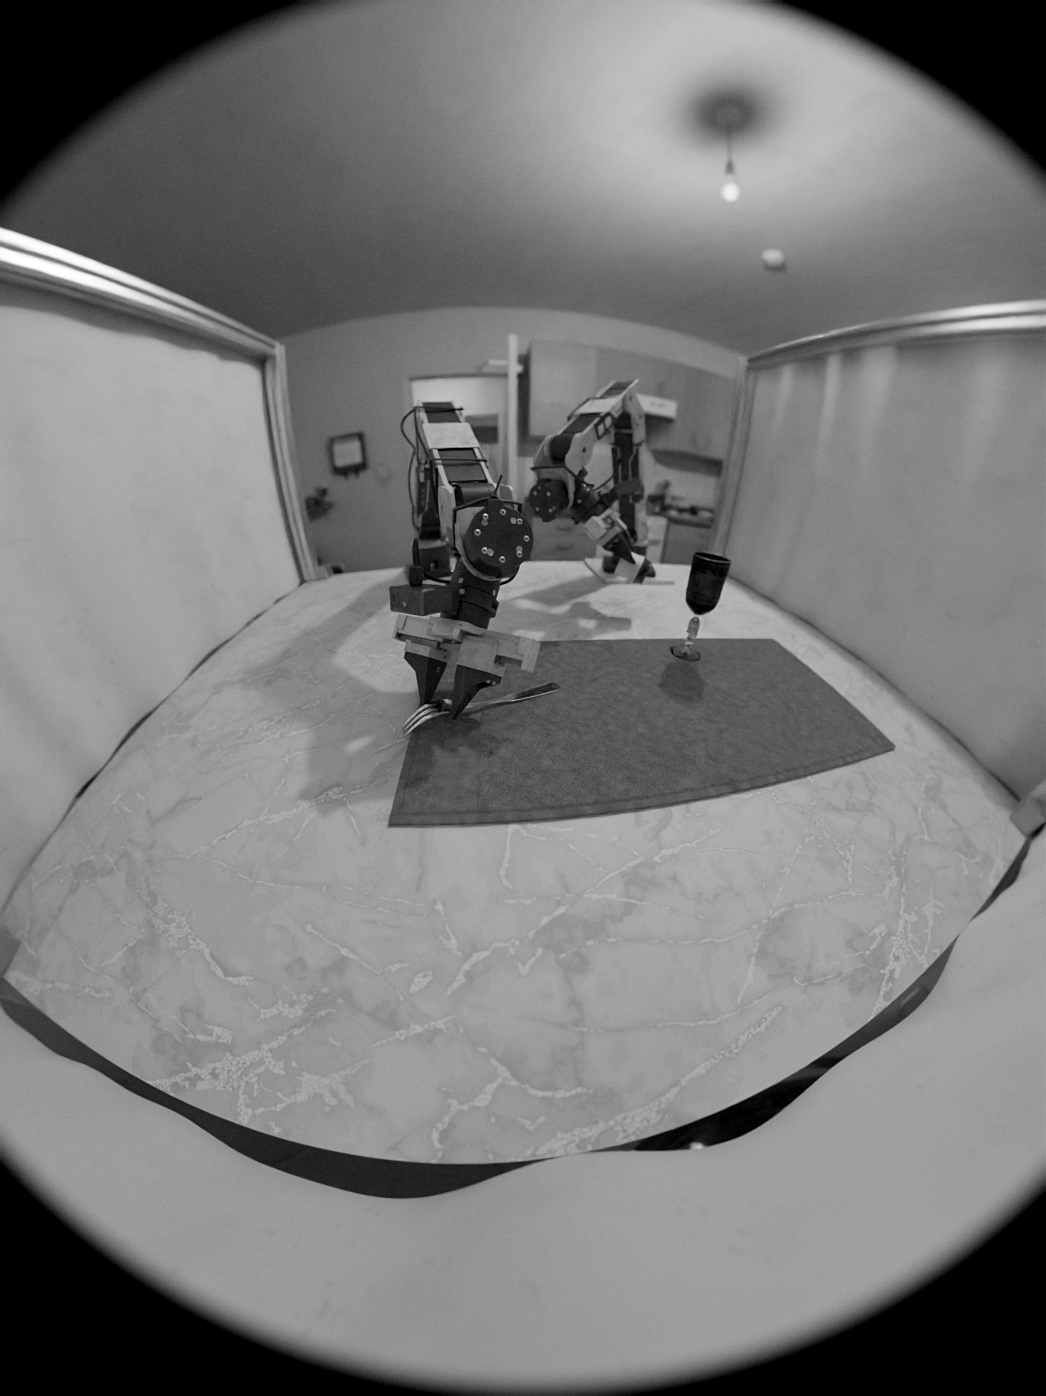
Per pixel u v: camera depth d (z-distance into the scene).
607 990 0.150
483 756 0.309
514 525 0.276
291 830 0.229
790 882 0.194
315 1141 0.059
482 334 1.724
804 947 0.150
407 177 0.410
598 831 0.247
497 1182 0.056
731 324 1.424
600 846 0.236
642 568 0.529
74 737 0.194
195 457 0.372
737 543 0.864
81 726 0.207
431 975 0.155
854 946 0.139
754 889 0.195
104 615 0.246
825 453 0.489
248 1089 0.070
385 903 0.191
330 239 0.644
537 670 0.436
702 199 0.465
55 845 0.132
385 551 2.658
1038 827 0.132
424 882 0.208
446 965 0.161
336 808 0.253
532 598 0.671
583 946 0.174
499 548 0.273
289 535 0.746
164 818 0.206
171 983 0.102
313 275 0.865
